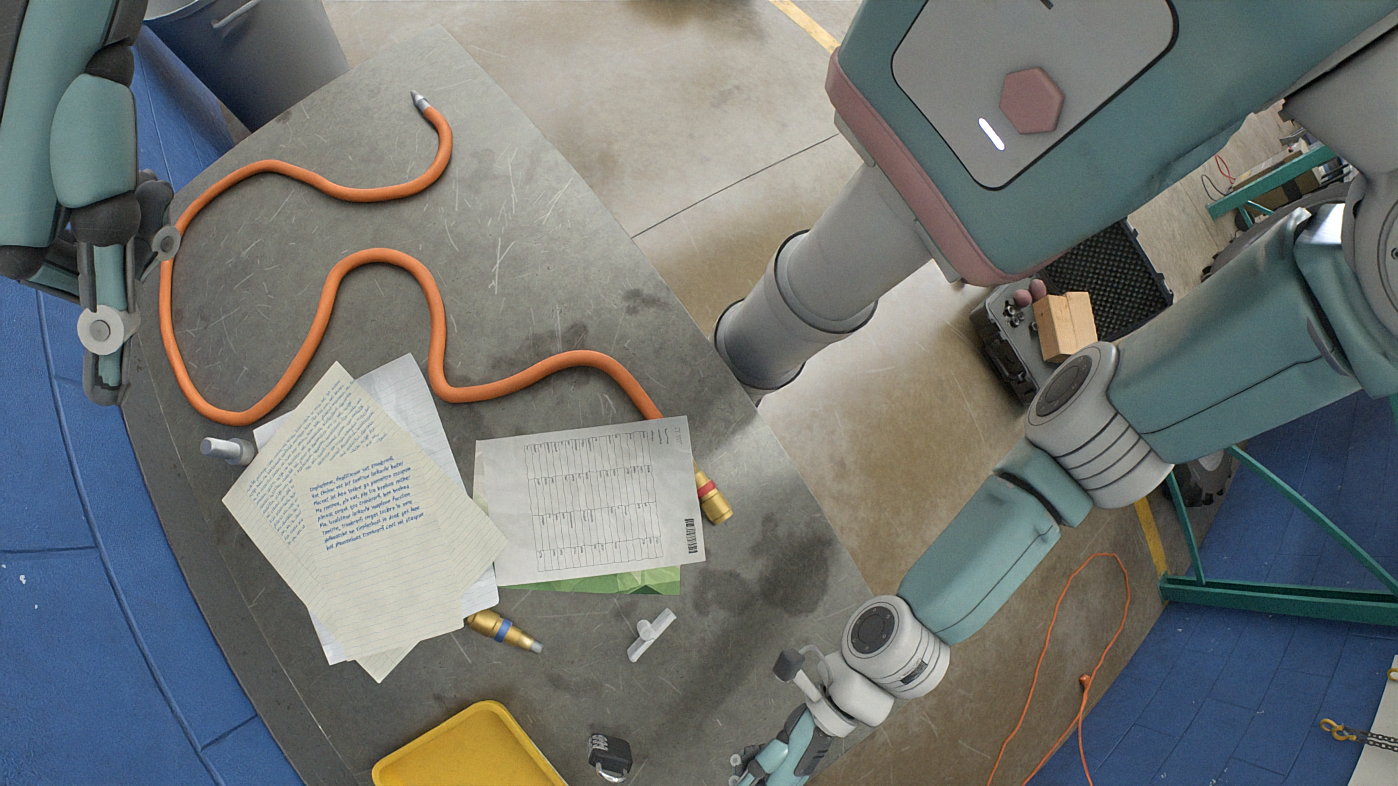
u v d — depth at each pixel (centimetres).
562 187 51.8
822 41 151.2
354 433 49.1
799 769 28.8
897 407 135.5
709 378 49.3
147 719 28.2
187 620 38.7
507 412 49.2
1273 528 94.0
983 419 134.8
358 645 46.7
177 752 28.9
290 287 51.1
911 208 23.5
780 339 49.7
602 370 49.5
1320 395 7.2
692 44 150.5
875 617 28.9
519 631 45.5
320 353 50.2
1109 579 127.8
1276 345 8.4
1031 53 11.7
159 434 47.5
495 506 48.2
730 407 49.0
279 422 49.4
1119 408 17.6
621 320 50.1
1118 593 127.1
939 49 15.4
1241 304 9.6
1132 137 10.1
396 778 44.3
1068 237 15.7
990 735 123.7
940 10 14.0
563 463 48.5
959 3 13.0
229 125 150.6
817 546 47.5
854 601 46.8
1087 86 10.5
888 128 21.4
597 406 49.2
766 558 47.4
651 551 47.5
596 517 47.9
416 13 154.6
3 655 19.3
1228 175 150.0
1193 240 143.3
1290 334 7.6
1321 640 52.8
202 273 51.7
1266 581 85.6
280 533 48.1
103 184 6.0
